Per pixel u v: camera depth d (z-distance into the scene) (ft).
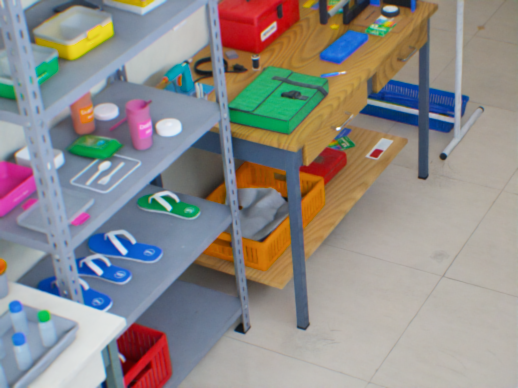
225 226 12.042
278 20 13.347
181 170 13.618
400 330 13.026
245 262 13.107
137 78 12.376
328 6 14.019
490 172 15.559
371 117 16.779
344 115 12.507
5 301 9.696
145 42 9.979
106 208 10.065
